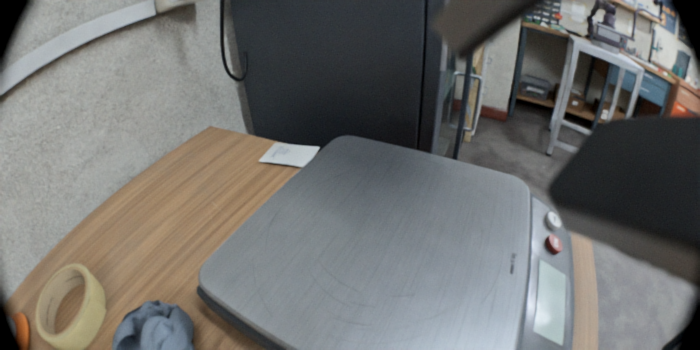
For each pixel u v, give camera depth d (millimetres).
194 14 381
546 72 2428
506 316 131
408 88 364
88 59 249
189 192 304
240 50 461
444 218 194
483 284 149
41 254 227
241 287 156
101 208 285
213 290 153
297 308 145
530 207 213
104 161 317
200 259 227
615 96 1574
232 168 338
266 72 463
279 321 139
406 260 168
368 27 339
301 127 498
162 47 353
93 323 153
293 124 504
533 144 1975
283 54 425
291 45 408
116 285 197
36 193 216
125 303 183
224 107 512
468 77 756
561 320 140
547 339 130
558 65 2310
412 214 199
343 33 360
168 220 267
